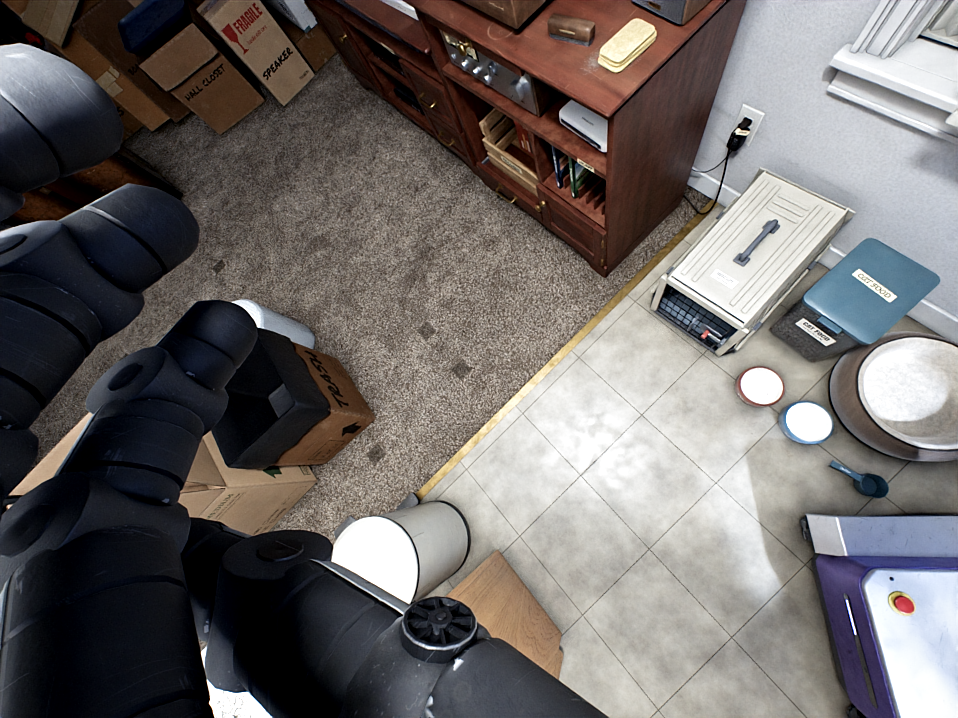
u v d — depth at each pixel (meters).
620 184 0.998
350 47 1.728
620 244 1.311
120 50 2.181
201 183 2.285
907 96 0.787
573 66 0.795
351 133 2.052
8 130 0.074
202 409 0.122
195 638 0.082
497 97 1.114
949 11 0.719
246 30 1.933
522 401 1.413
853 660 0.880
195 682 0.073
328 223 1.918
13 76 0.074
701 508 1.175
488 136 1.462
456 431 1.452
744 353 1.258
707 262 1.082
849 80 0.840
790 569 1.080
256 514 1.392
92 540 0.082
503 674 0.069
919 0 0.682
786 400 1.191
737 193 1.318
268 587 0.096
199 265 2.096
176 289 2.097
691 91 0.915
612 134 0.814
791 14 0.843
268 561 0.104
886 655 0.784
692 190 1.459
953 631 0.768
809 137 1.007
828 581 0.947
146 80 2.300
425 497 1.414
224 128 2.337
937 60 0.745
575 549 1.237
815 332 1.069
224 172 2.252
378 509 1.454
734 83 1.052
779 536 1.106
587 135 0.960
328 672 0.077
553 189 1.250
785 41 0.889
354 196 1.919
